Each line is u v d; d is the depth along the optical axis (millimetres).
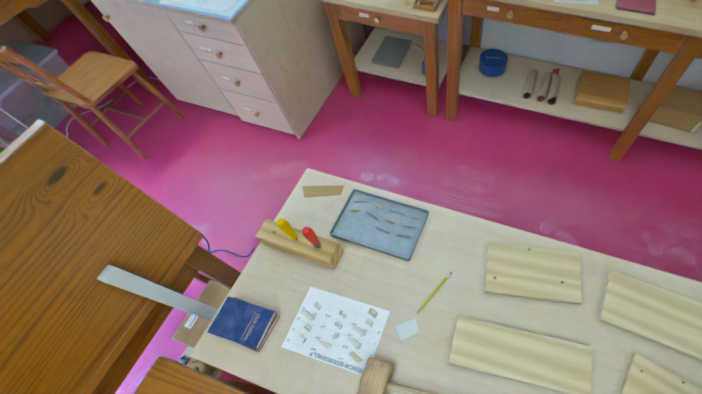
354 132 2393
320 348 1012
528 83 2211
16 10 1904
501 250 1119
